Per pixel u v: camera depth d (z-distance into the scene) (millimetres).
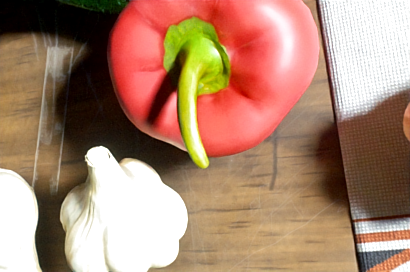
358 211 217
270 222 231
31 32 291
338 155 223
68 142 275
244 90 179
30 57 290
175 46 187
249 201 236
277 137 233
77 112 275
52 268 272
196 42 180
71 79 278
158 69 191
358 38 223
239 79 178
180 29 184
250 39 175
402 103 214
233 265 236
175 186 250
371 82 219
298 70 174
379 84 218
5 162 290
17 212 240
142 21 185
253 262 232
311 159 227
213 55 180
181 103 163
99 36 274
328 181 223
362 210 216
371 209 215
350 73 223
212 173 243
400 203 211
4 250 236
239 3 170
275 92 174
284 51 171
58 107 280
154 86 189
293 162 230
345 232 219
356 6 224
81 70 276
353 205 218
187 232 246
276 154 233
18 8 296
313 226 224
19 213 241
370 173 216
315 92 229
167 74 190
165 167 253
